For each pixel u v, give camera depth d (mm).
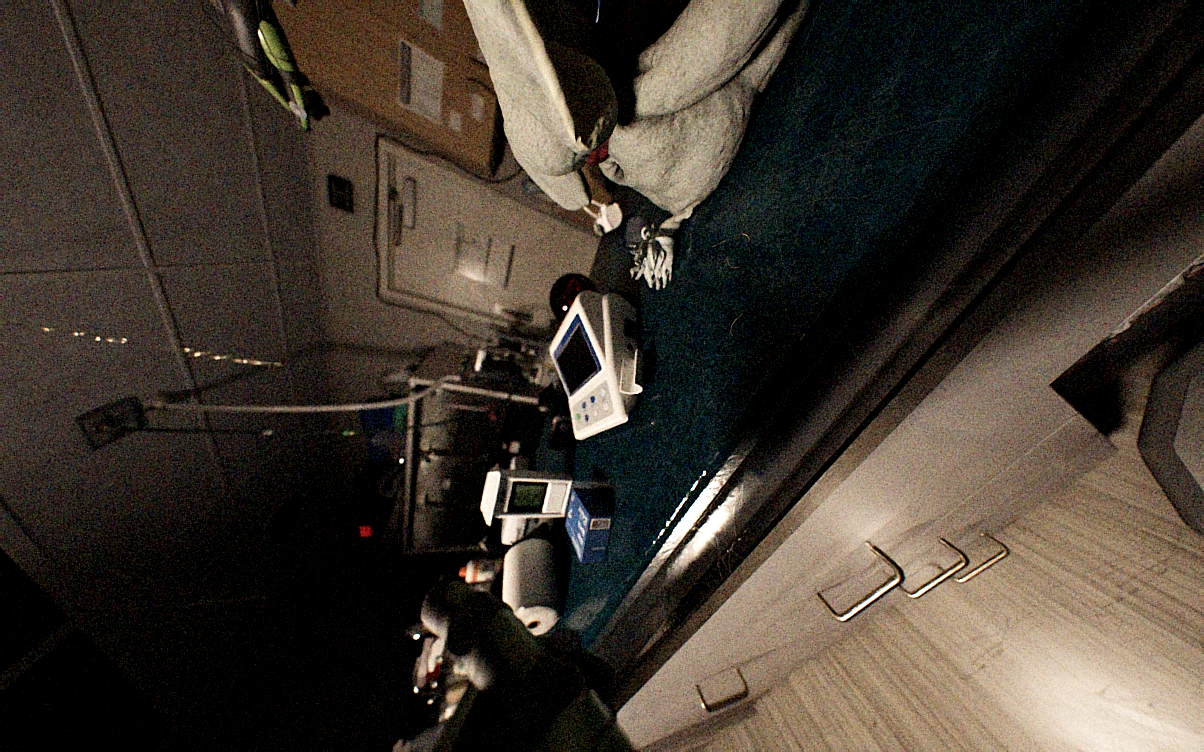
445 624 86
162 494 1250
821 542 200
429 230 2084
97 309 944
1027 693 494
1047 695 478
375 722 2547
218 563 1606
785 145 162
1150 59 79
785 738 815
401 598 3409
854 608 301
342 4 1274
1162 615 411
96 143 873
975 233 105
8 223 751
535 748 57
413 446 2015
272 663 2306
